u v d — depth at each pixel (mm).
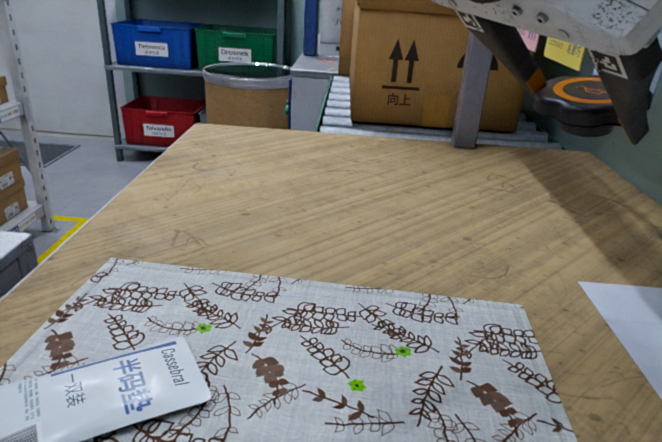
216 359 364
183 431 307
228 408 325
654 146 719
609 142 843
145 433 304
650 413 344
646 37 213
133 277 452
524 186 720
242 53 2694
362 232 560
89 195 2520
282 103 2126
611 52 221
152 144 2941
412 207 630
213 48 2688
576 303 459
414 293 456
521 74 343
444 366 372
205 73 2111
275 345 382
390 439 311
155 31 2650
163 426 309
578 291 478
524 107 1267
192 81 3116
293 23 2945
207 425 312
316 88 1546
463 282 480
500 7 257
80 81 3209
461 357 382
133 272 459
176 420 314
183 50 2704
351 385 349
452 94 975
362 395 342
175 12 2951
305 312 421
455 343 397
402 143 871
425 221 596
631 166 773
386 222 587
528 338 408
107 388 317
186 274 462
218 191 638
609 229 607
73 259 475
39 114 3315
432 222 595
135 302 419
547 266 517
